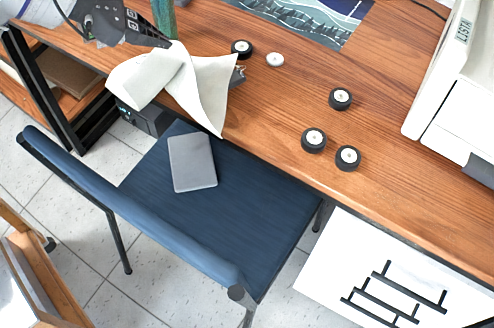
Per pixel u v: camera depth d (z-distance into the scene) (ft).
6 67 4.718
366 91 2.245
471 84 1.552
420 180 1.952
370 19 2.588
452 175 1.971
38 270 3.328
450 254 1.746
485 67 1.610
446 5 2.760
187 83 1.973
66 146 4.713
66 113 4.587
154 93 2.063
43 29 2.504
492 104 1.538
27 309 1.981
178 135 3.216
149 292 3.983
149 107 4.667
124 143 4.930
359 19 2.579
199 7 2.598
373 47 2.441
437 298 2.277
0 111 5.168
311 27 2.513
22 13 1.326
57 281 3.331
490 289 1.785
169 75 2.076
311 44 2.430
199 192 2.960
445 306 2.302
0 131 4.984
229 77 2.136
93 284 3.990
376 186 1.931
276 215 2.880
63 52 2.567
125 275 4.065
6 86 4.824
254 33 2.468
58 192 4.540
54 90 4.703
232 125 2.098
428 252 1.877
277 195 2.963
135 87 1.920
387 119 2.146
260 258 2.712
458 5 1.747
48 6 1.353
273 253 2.732
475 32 1.739
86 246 4.210
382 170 1.978
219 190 2.973
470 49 1.666
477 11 1.662
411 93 2.252
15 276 2.153
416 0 2.750
